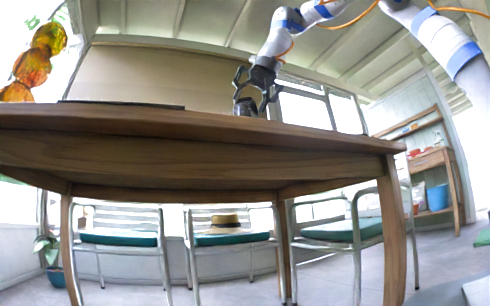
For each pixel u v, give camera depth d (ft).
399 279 1.346
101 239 2.309
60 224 2.088
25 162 0.660
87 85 4.476
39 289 1.617
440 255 2.827
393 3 0.937
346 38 6.863
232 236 3.143
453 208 3.835
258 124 1.108
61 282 2.165
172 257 4.279
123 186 2.797
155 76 5.465
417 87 6.329
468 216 3.943
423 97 6.107
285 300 2.836
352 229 2.162
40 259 2.515
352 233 2.112
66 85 4.196
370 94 10.534
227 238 3.096
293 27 1.688
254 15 6.203
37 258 2.421
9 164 0.604
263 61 1.642
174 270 4.167
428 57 7.469
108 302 2.317
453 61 0.621
